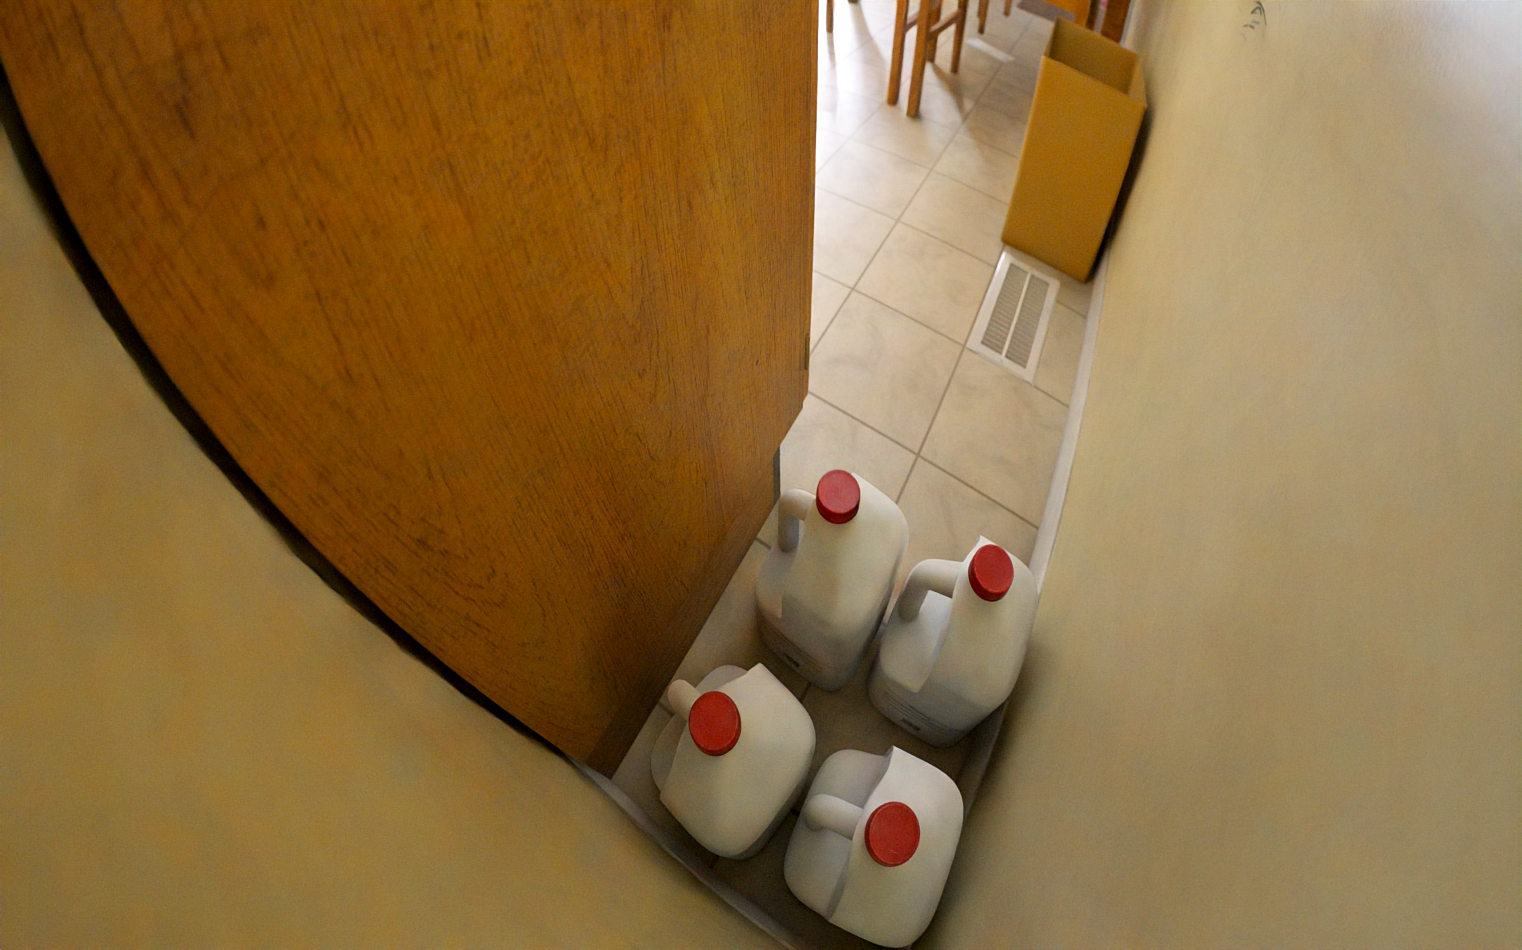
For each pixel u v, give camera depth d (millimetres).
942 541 737
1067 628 445
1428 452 76
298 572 167
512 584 327
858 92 1421
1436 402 74
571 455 340
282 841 55
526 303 260
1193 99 469
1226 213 312
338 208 152
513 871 141
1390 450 97
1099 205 876
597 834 304
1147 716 231
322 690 116
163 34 65
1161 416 376
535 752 382
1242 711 149
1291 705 119
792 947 439
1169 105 612
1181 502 286
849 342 923
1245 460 212
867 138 1277
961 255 1038
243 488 157
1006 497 766
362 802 92
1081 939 186
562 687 427
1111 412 561
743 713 425
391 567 232
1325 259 157
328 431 179
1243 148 288
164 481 85
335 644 154
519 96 205
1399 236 97
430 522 249
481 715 315
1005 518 749
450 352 228
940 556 726
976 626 456
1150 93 818
